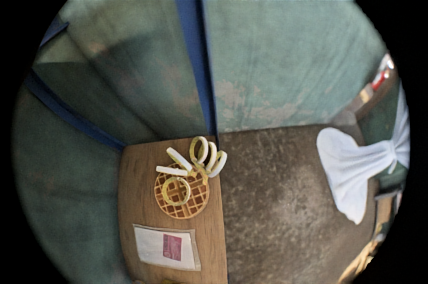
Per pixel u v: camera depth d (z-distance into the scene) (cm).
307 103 56.1
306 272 30.1
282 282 32.1
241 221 61.8
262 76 41.3
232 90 49.1
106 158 34.6
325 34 16.2
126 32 19.2
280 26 20.6
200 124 74.6
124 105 47.4
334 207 50.4
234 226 61.0
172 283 18.9
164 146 41.7
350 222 36.4
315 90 44.9
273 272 39.8
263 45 28.4
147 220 31.1
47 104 8.6
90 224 18.4
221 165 29.3
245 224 60.7
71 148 19.0
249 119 72.6
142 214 32.0
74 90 18.6
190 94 49.8
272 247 50.4
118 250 24.0
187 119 68.1
